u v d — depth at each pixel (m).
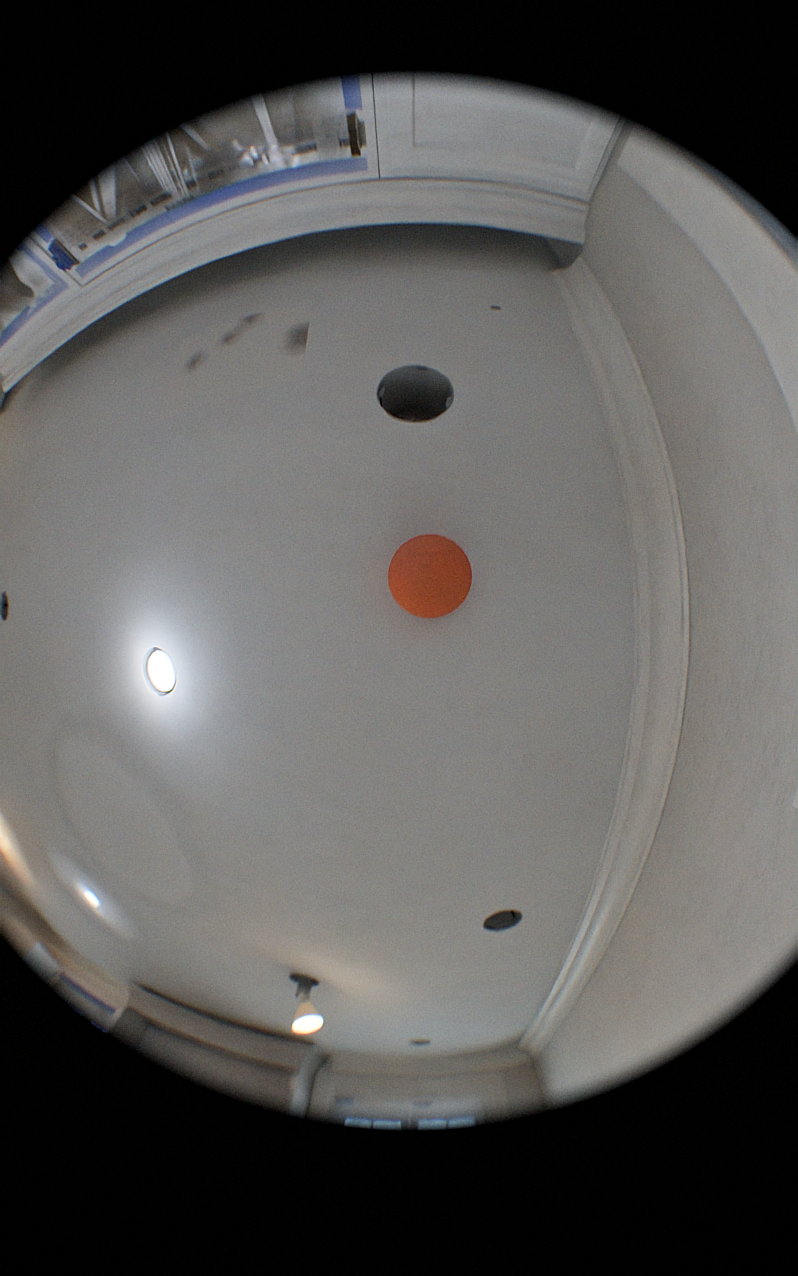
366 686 0.474
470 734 0.474
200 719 0.474
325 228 0.359
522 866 0.474
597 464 0.474
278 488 0.474
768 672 0.231
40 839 0.474
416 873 0.474
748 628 0.269
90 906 0.473
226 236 0.326
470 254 0.474
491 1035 0.474
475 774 0.474
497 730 0.474
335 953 0.474
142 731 0.474
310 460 0.474
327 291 0.474
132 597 0.474
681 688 0.398
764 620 0.242
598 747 0.474
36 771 0.474
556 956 0.474
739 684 0.279
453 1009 0.474
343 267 0.474
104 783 0.473
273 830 0.474
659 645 0.441
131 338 0.474
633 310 0.340
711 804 0.284
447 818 0.474
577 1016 0.347
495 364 0.474
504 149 0.190
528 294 0.474
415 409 0.632
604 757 0.474
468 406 0.474
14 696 0.474
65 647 0.474
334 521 0.474
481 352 0.474
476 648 0.474
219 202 0.247
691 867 0.276
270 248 0.474
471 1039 0.474
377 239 0.474
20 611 0.474
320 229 0.360
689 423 0.323
